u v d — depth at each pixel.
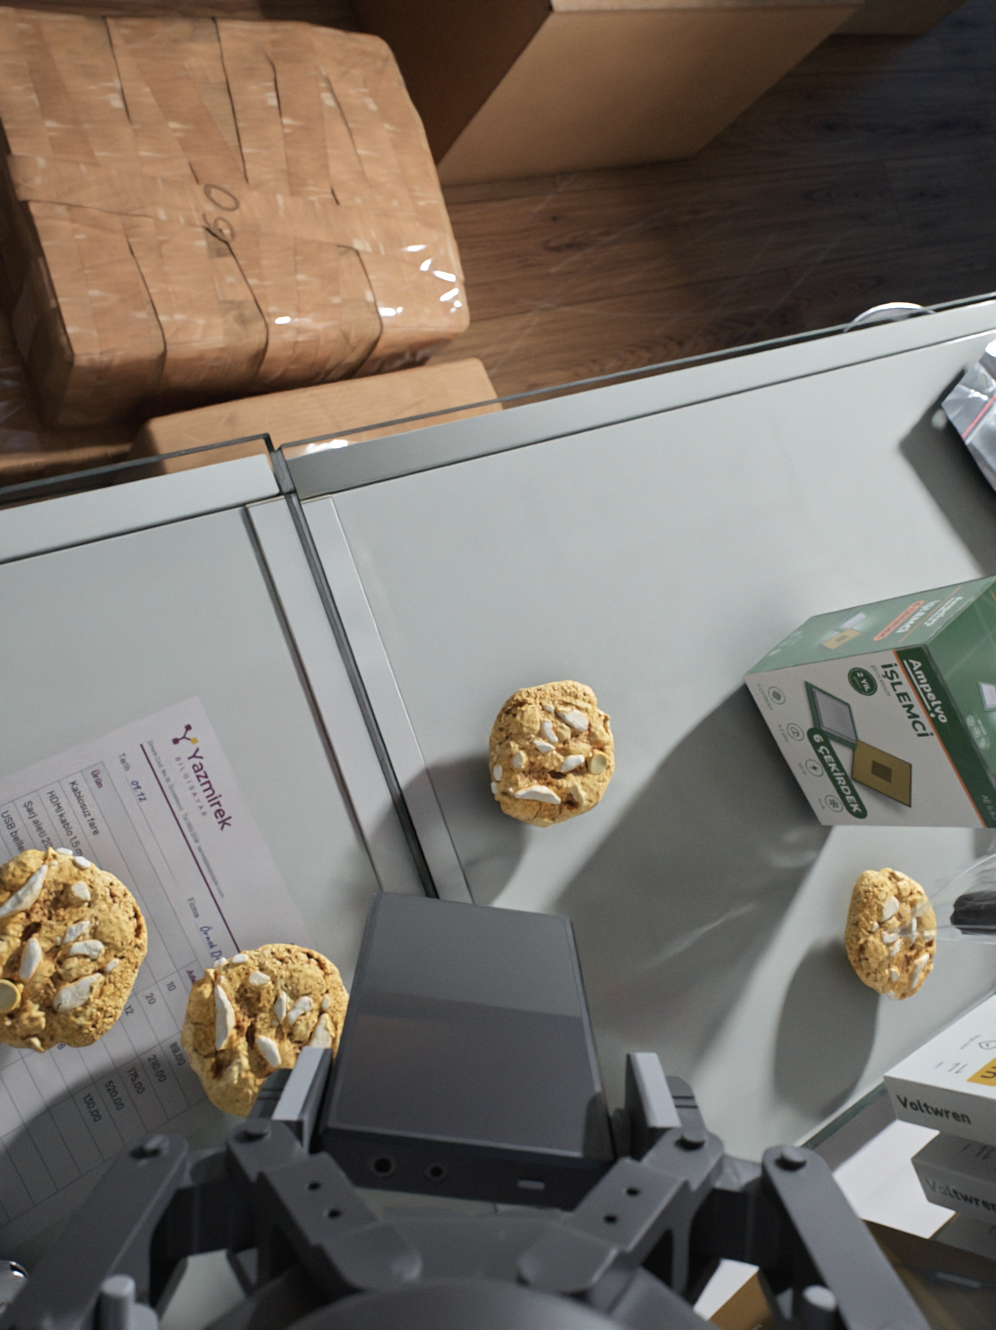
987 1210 0.308
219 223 1.038
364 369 1.201
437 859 0.434
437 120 1.507
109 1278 0.158
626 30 1.358
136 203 1.001
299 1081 0.223
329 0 1.577
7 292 1.052
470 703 0.452
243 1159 0.190
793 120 2.049
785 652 0.507
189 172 1.036
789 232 2.004
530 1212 0.179
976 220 2.299
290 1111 0.210
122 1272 0.163
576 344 1.723
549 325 1.701
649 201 1.840
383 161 1.143
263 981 0.373
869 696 0.453
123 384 1.040
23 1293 0.153
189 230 1.024
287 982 0.378
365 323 1.106
